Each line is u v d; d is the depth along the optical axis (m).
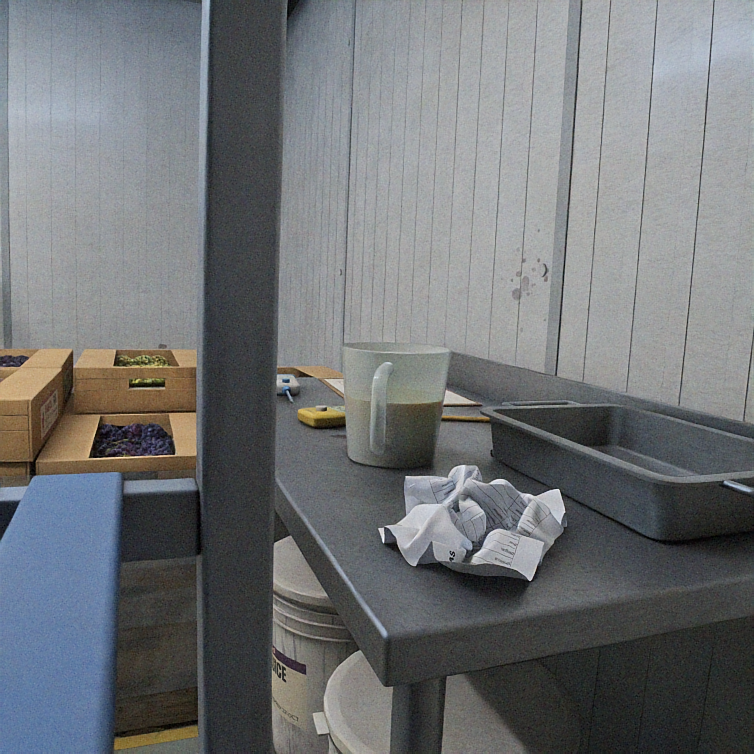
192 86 2.964
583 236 1.022
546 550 0.502
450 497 0.541
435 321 1.537
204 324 0.255
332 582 0.485
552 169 1.099
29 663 0.136
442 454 0.811
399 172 1.735
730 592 0.477
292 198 2.919
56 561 0.186
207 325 0.255
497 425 0.771
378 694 0.823
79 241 2.898
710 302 0.795
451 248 1.456
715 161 0.783
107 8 2.799
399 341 1.748
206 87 0.244
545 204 1.119
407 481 0.557
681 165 0.834
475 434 0.930
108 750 0.114
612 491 0.586
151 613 1.487
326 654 1.101
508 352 1.234
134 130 2.909
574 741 0.740
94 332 2.972
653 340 0.886
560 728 0.768
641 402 0.864
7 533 0.204
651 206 0.886
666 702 0.860
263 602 0.278
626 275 0.932
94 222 2.906
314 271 2.570
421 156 1.604
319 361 2.509
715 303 0.788
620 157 0.942
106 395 1.861
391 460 0.733
